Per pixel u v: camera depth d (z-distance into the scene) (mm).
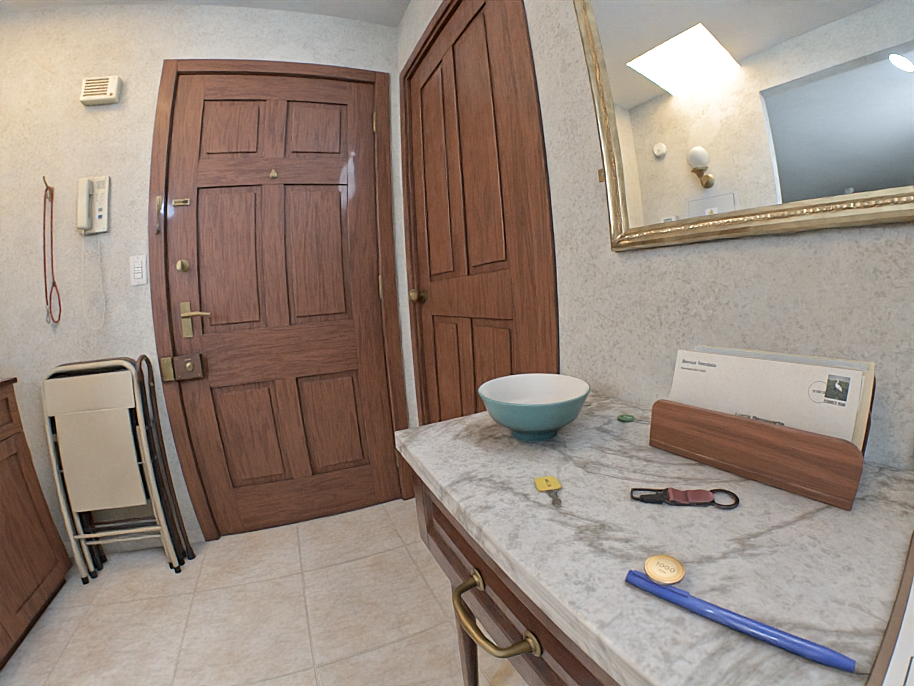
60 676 413
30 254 773
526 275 785
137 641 601
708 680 97
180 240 1075
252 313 1237
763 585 138
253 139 1168
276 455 1303
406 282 1515
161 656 581
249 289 1225
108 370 946
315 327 1358
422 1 1090
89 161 853
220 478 1186
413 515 1443
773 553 159
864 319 227
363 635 787
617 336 551
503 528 249
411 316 1460
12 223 721
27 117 691
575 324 640
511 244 823
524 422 379
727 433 271
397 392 1522
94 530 824
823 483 187
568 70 546
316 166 1302
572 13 499
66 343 870
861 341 230
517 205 782
